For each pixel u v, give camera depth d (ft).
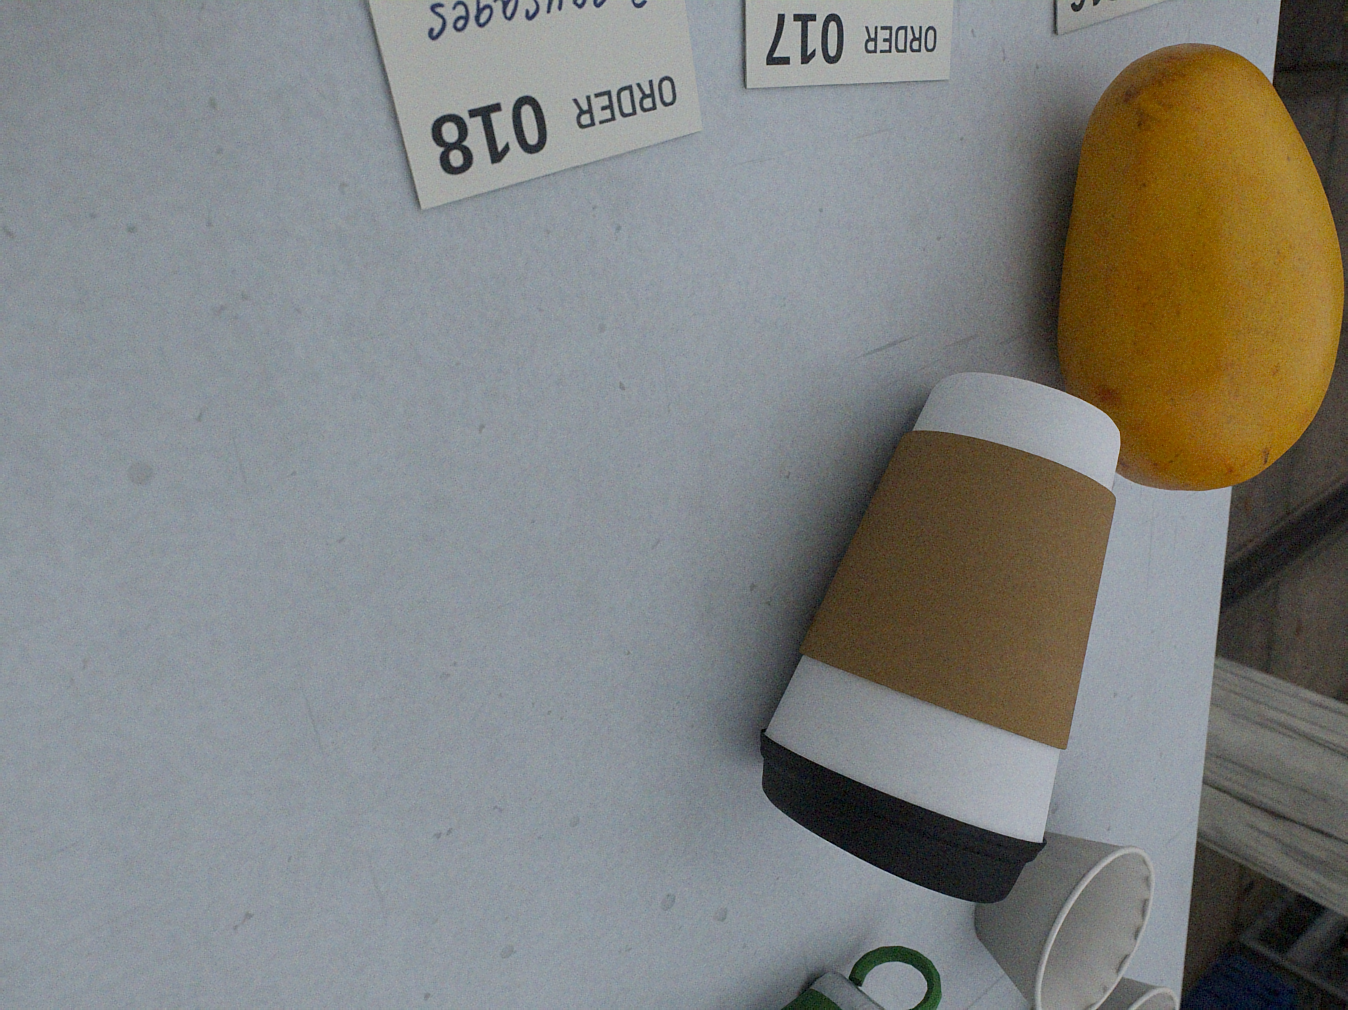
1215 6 1.005
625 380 0.711
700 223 0.714
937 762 0.730
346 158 0.566
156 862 0.603
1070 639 0.767
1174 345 0.840
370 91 0.564
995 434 0.780
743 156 0.721
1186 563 1.263
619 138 0.656
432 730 0.691
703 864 0.884
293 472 0.593
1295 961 8.718
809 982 1.020
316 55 0.544
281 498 0.592
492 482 0.670
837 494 0.865
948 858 0.730
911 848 0.728
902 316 0.857
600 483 0.720
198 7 0.507
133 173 0.509
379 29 0.555
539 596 0.714
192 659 0.586
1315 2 5.842
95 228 0.505
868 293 0.827
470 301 0.630
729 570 0.814
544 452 0.687
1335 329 0.861
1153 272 0.835
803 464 0.833
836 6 0.731
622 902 0.838
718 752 0.860
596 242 0.670
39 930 0.574
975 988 1.222
